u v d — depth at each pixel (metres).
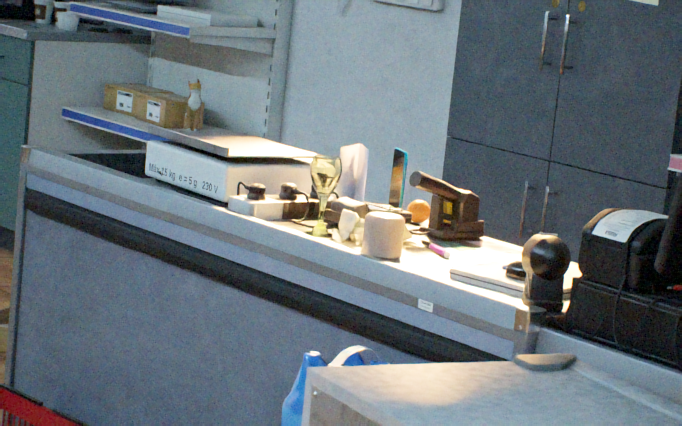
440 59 6.280
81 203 4.507
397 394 2.528
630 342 3.288
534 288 3.429
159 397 4.286
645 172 5.210
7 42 7.339
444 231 4.063
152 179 4.469
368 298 3.705
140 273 4.332
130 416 4.380
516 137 5.591
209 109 7.186
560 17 5.441
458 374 2.672
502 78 5.629
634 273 3.278
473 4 5.716
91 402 4.509
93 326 4.492
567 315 3.426
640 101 5.217
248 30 6.773
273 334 3.953
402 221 3.788
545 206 5.448
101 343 4.467
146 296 4.315
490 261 3.870
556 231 5.476
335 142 6.713
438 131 6.297
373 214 3.792
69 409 4.586
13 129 7.322
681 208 3.139
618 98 5.278
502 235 5.647
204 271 4.103
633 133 5.240
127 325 4.379
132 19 6.890
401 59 6.430
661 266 3.180
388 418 2.428
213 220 4.098
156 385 4.294
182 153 4.323
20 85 7.272
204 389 4.150
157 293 4.281
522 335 3.375
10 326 4.774
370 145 6.567
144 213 4.302
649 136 5.195
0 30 7.332
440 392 2.562
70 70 7.331
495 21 5.645
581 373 2.764
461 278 3.635
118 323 4.408
